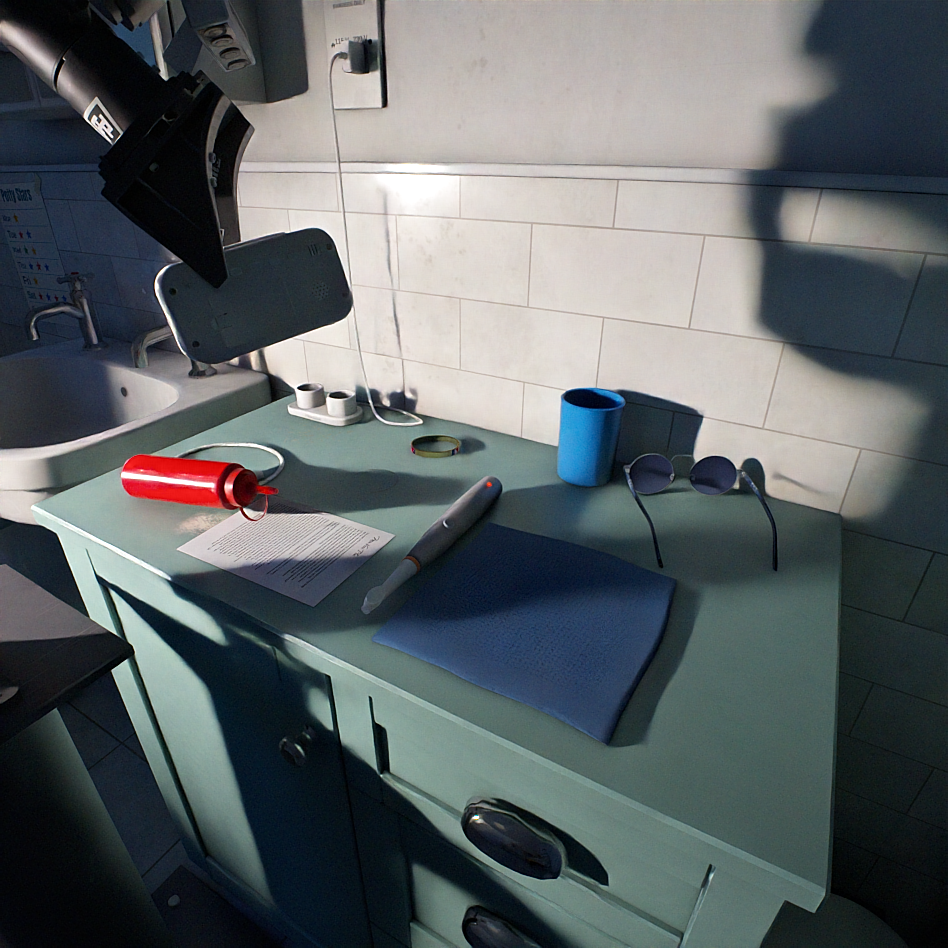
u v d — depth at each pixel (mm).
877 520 643
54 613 563
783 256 587
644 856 390
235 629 547
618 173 628
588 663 453
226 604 515
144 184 368
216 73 761
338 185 812
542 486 706
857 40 508
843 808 817
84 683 496
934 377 564
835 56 520
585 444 676
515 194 696
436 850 531
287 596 525
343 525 626
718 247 613
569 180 660
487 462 760
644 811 355
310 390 912
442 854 528
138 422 839
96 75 363
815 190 552
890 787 767
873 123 526
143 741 839
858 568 675
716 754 387
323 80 782
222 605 516
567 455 695
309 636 481
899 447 604
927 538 625
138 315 1166
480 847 443
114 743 1308
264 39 800
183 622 599
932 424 581
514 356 786
